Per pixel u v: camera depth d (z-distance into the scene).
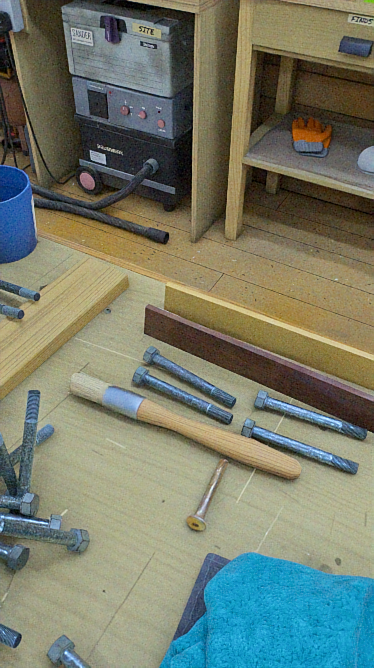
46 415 0.509
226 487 0.460
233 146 1.803
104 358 0.557
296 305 1.805
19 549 0.408
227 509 0.447
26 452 0.425
